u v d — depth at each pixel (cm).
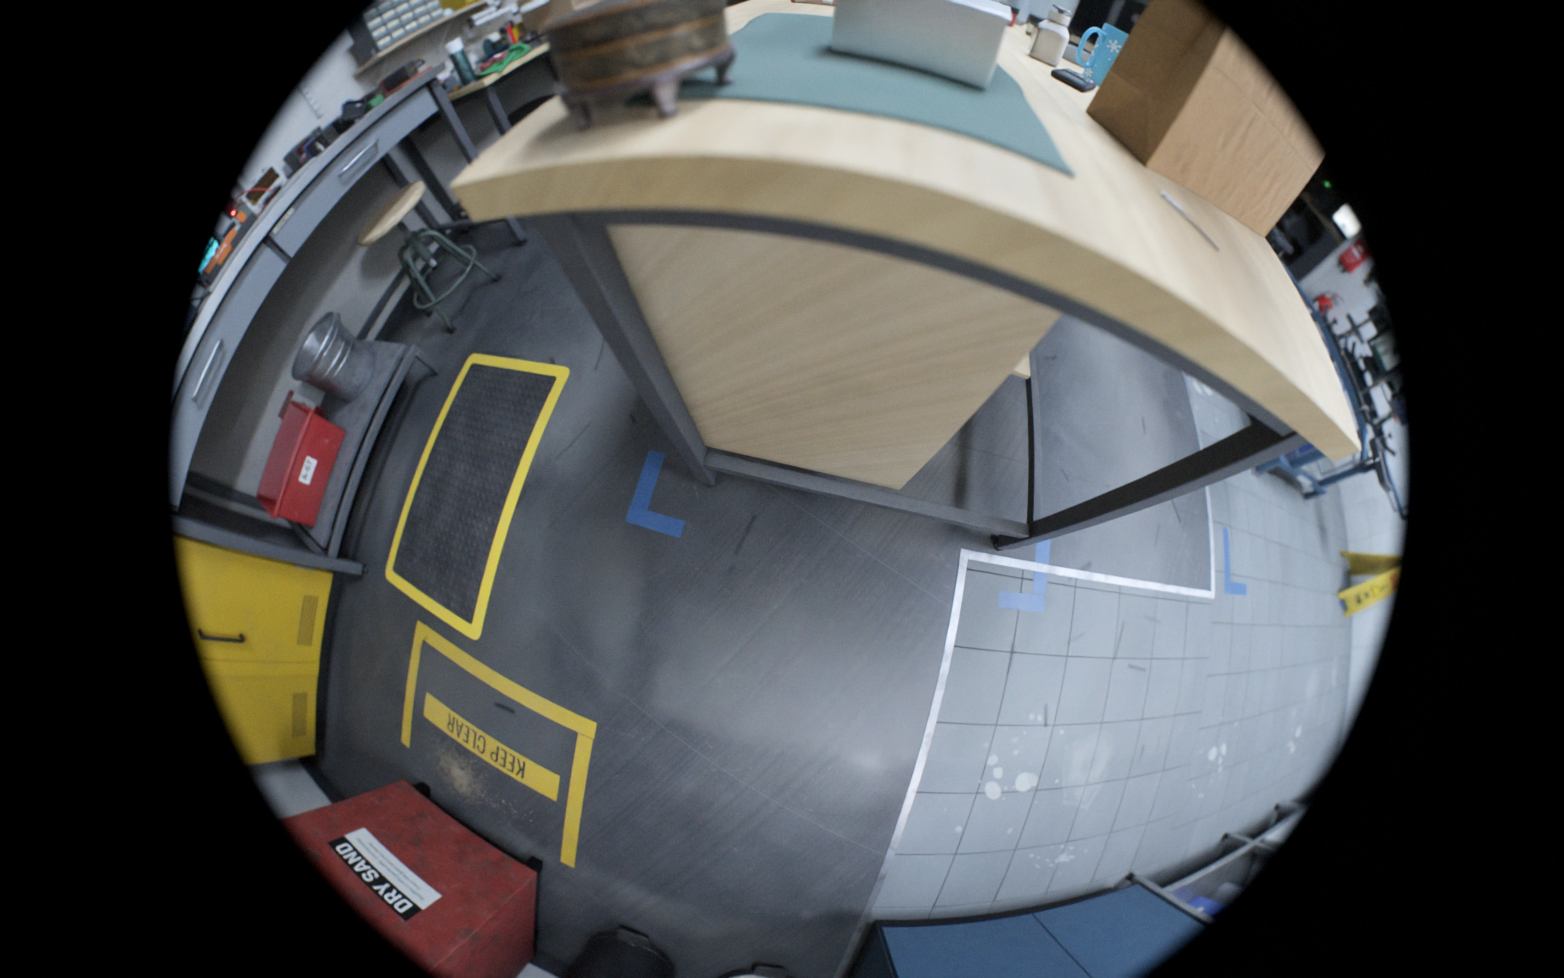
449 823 54.5
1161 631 84.0
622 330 38.8
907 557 93.9
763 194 18.3
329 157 36.4
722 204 19.4
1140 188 18.8
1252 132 11.7
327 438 74.7
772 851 68.1
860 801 73.2
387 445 102.5
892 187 16.1
